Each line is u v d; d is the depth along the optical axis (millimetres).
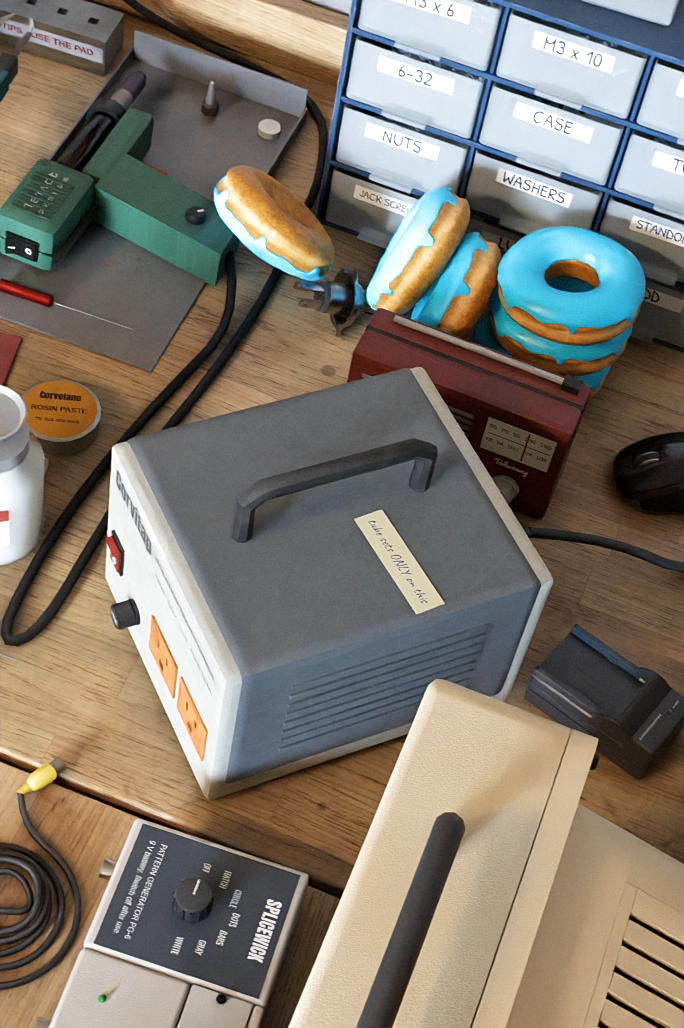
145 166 1308
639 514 1216
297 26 1419
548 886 729
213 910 952
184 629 977
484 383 1147
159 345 1250
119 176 1297
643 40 1146
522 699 1112
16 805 1023
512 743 768
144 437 1023
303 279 1310
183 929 943
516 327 1215
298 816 1042
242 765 1011
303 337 1275
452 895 721
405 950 673
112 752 1052
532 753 766
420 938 679
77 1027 904
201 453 1022
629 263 1203
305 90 1395
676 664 1144
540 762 764
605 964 732
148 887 955
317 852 1030
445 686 782
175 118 1397
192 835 1035
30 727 1055
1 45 1425
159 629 1023
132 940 936
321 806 1048
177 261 1292
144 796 1037
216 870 966
